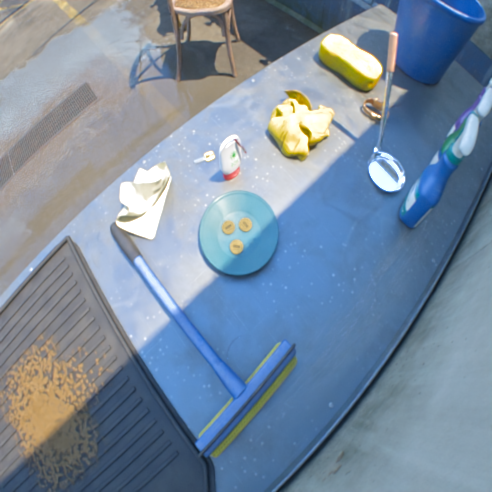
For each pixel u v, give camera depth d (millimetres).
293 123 627
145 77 1895
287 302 552
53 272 582
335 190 630
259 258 569
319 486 335
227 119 708
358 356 512
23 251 1473
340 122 698
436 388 276
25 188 1627
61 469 444
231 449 467
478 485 127
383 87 747
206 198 633
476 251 432
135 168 669
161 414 485
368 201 619
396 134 685
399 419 302
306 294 556
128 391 497
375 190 628
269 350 524
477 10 560
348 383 496
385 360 473
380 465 260
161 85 1852
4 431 462
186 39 2019
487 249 387
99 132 1737
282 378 472
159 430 475
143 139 1690
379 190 628
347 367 506
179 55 1706
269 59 1908
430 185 491
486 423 163
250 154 668
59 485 432
